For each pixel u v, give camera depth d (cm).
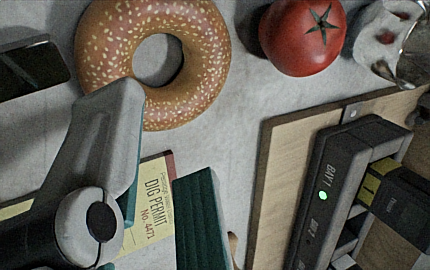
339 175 29.0
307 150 31.4
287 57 19.6
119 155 7.7
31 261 5.3
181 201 14.5
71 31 16.7
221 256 11.9
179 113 19.2
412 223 26.4
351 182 28.7
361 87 33.4
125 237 26.2
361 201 31.1
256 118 27.7
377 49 23.7
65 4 16.0
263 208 33.0
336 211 30.8
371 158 28.3
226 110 25.4
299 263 39.7
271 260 40.9
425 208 25.0
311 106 30.8
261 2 21.7
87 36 14.6
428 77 26.1
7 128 17.7
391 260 50.2
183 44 18.6
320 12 18.7
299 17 18.4
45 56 15.0
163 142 23.8
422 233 25.8
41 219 5.4
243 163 30.1
